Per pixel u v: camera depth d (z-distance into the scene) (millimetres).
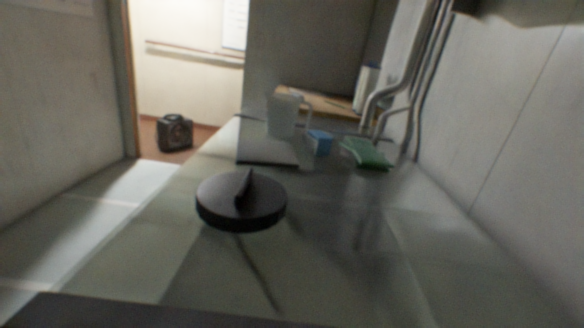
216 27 2834
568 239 400
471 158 636
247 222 398
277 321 281
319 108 1318
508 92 556
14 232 1340
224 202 421
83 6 1612
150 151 2461
